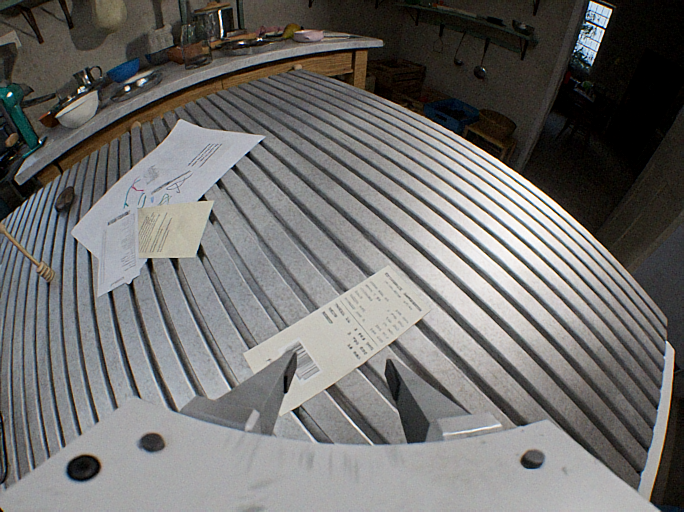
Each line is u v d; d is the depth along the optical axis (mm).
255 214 287
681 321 623
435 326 216
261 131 407
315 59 904
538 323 216
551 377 188
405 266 256
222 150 369
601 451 122
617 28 1922
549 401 166
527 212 318
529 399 170
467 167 368
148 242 256
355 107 475
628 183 2238
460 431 64
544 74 1184
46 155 395
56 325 177
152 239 259
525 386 184
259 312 218
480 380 188
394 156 368
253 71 784
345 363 194
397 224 286
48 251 238
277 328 212
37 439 98
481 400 174
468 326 219
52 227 268
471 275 248
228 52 713
